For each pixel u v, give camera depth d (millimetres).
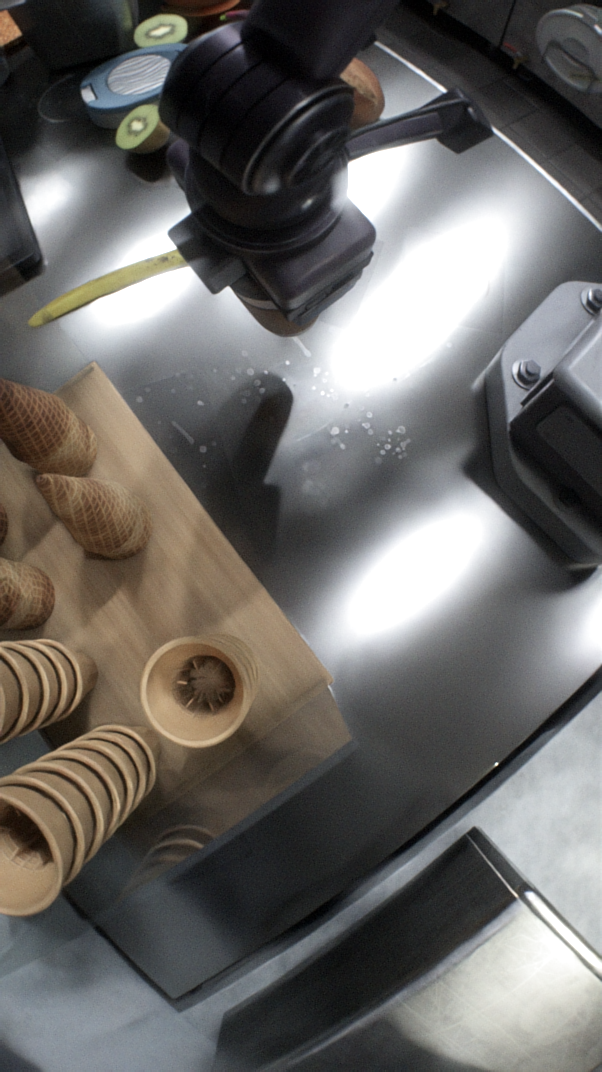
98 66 524
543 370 468
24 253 516
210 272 272
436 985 326
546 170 1535
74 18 476
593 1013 319
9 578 405
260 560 500
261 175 174
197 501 486
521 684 487
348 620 495
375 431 511
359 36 145
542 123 1558
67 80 563
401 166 541
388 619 494
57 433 414
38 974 357
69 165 546
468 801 497
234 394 516
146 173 543
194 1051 418
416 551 500
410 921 397
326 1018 344
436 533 501
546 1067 314
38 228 538
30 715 324
